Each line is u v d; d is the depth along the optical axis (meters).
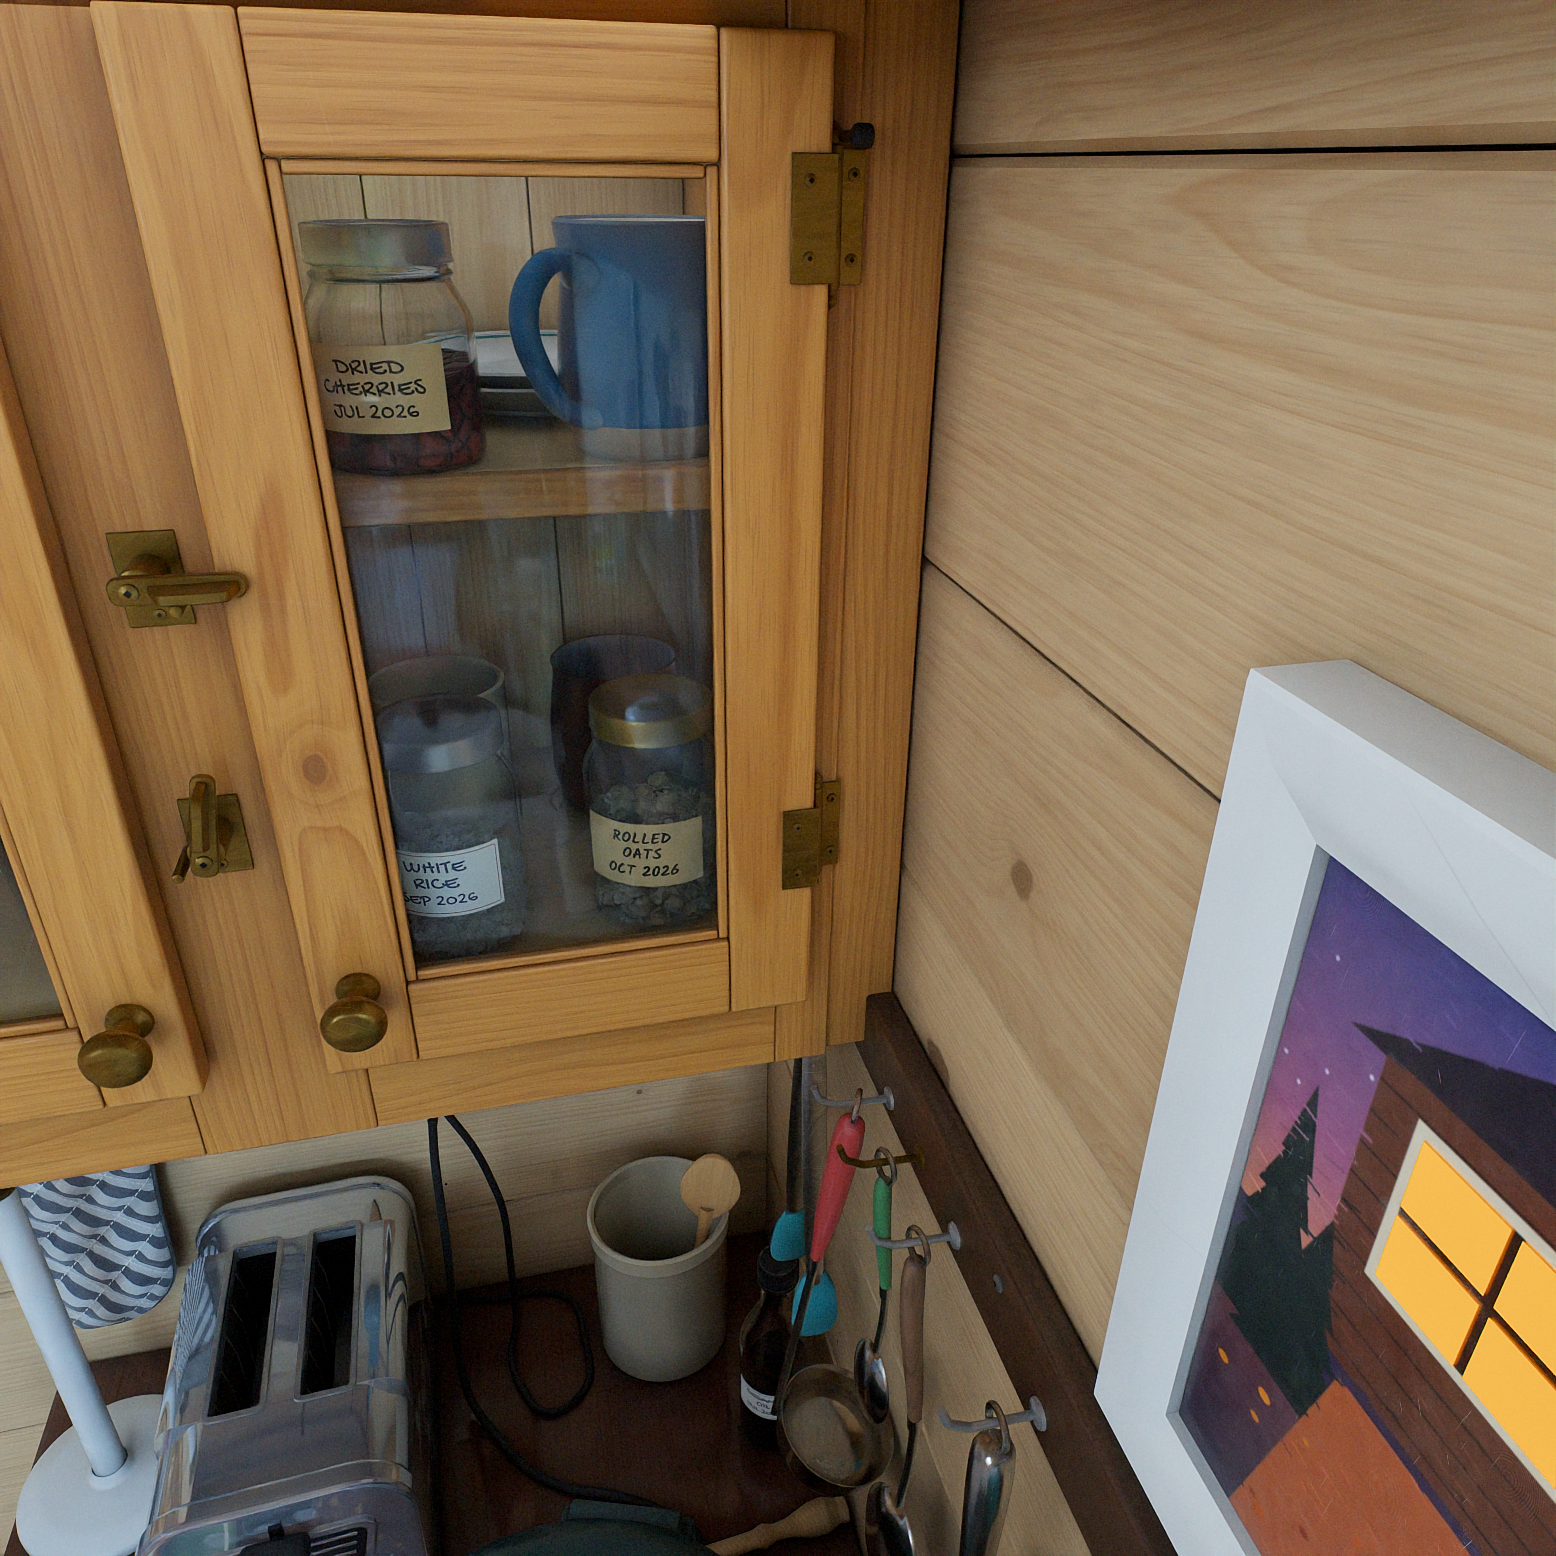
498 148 0.395
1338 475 0.270
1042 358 0.404
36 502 0.413
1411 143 0.243
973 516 0.475
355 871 0.505
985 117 0.427
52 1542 0.863
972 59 0.432
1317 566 0.280
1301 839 0.259
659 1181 1.031
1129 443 0.355
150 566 0.434
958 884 0.536
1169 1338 0.340
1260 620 0.303
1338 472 0.270
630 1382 0.996
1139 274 0.341
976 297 0.450
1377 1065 0.250
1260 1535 0.314
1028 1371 0.470
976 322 0.453
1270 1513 0.308
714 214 0.424
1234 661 0.316
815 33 0.403
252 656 0.452
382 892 0.513
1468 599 0.238
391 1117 0.596
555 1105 1.006
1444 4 0.228
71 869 0.473
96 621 0.451
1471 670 0.239
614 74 0.393
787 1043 0.640
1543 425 0.217
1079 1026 0.430
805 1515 0.877
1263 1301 0.301
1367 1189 0.257
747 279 0.434
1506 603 0.229
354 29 0.370
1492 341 0.226
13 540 0.413
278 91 0.373
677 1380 0.998
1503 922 0.203
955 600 0.503
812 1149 0.727
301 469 0.425
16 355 0.405
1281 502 0.290
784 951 0.584
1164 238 0.327
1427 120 0.235
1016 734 0.457
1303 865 0.260
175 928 0.518
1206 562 0.324
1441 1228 0.236
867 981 0.639
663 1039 0.617
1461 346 0.233
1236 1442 0.320
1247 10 0.284
